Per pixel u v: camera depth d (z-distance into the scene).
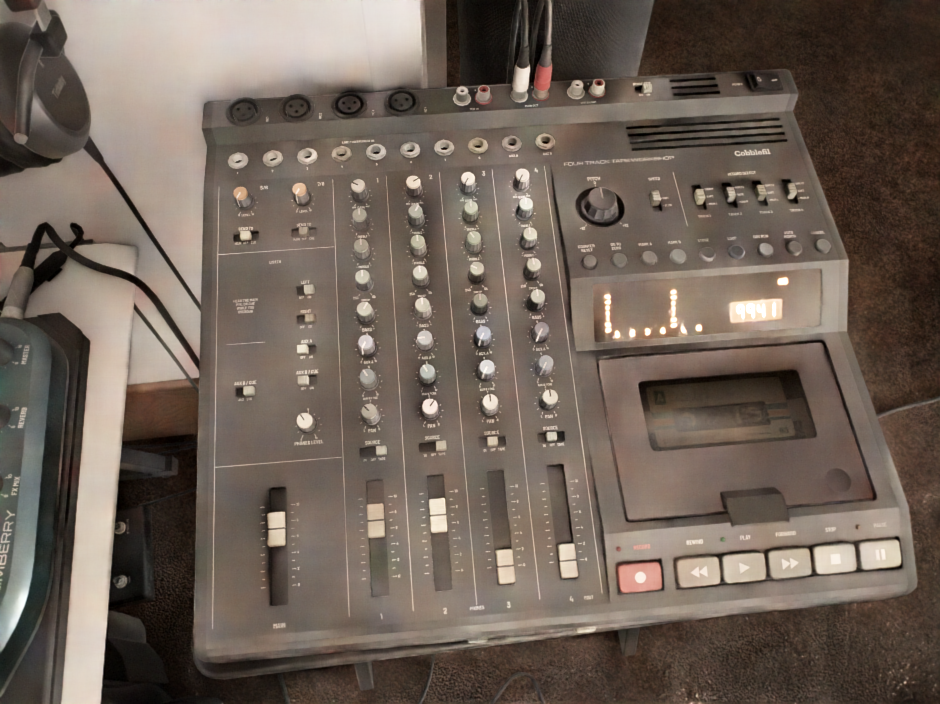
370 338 0.442
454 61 1.501
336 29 0.509
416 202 0.487
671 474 0.432
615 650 1.015
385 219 0.482
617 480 0.435
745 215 0.481
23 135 0.437
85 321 0.535
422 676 0.998
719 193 0.488
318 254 0.474
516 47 0.637
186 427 1.117
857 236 1.323
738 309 0.472
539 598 0.413
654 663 1.009
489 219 0.484
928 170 1.392
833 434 0.444
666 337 0.470
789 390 0.468
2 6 0.462
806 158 0.502
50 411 0.449
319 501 0.426
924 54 1.527
